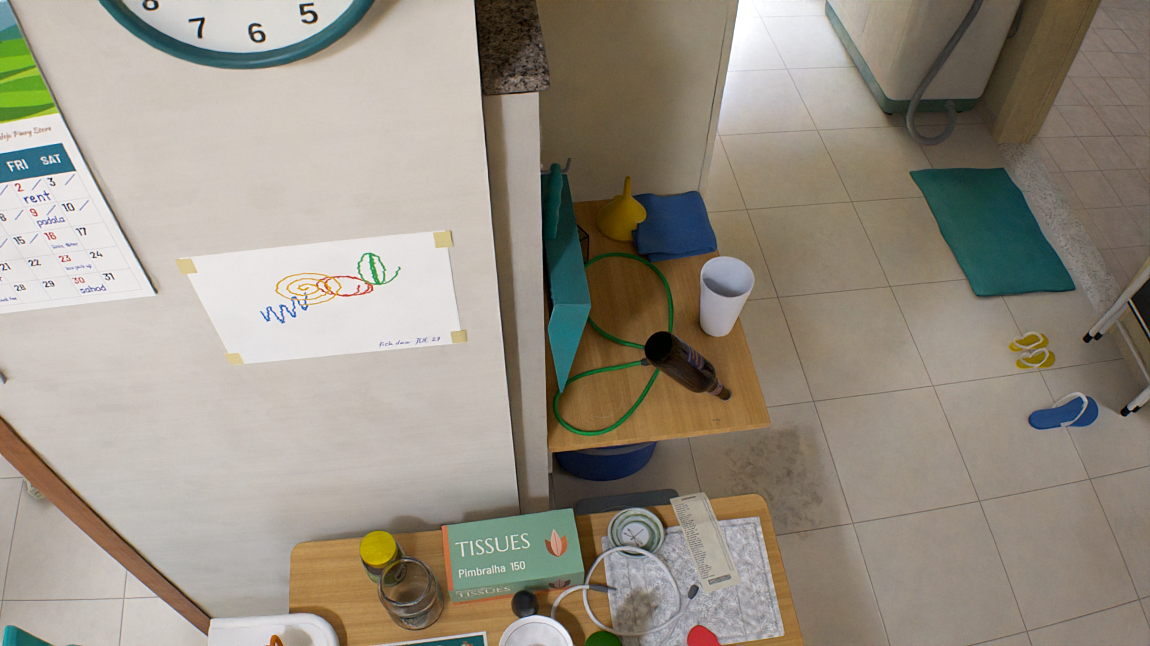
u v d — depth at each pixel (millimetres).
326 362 1076
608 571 1408
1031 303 2718
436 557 1424
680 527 1457
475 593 1341
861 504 2280
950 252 2851
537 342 1170
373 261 934
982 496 2288
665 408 1469
